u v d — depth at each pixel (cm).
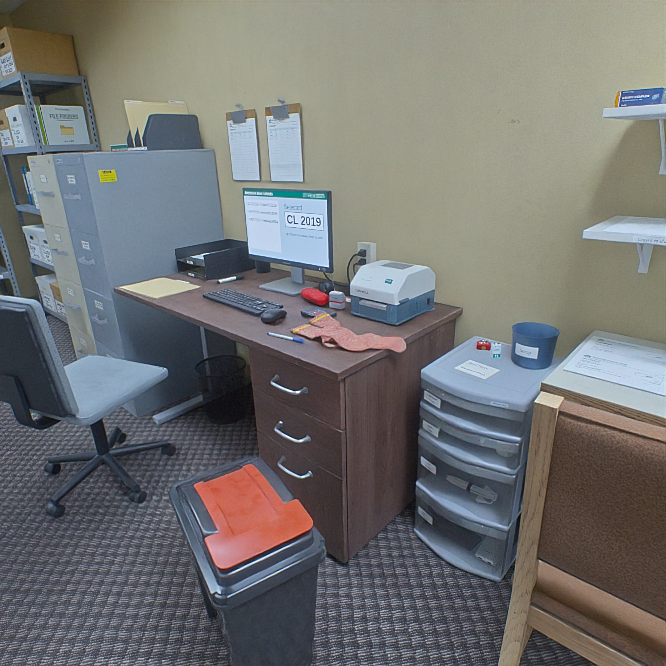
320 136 192.8
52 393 152.0
